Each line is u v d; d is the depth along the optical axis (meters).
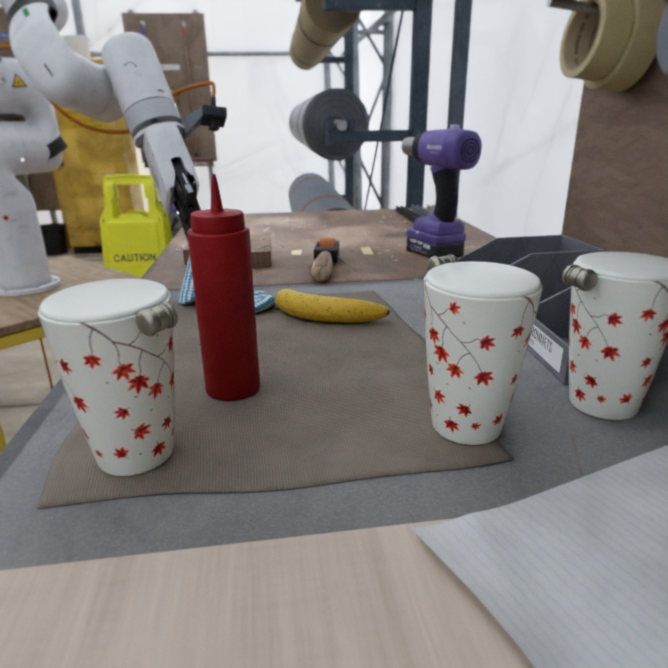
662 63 0.570
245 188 5.777
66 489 0.398
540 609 0.292
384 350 0.629
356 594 0.301
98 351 0.354
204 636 0.278
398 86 3.619
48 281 1.091
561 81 1.624
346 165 3.219
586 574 0.317
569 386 0.504
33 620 0.288
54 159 1.046
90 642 0.275
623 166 0.737
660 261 0.447
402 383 0.543
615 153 0.753
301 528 0.358
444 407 0.435
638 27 0.635
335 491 0.394
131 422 0.386
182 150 0.739
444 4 2.621
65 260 1.307
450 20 2.554
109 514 0.374
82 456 0.437
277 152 5.676
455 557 0.319
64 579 0.314
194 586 0.308
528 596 0.299
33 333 0.926
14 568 0.330
